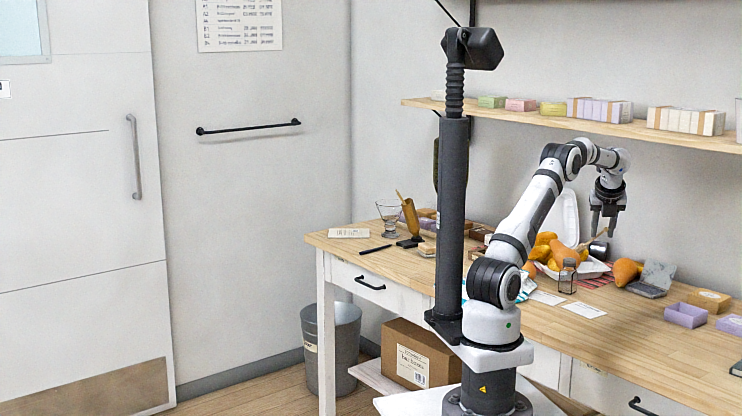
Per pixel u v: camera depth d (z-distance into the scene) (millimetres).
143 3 2485
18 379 2478
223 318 2985
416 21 2761
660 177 2067
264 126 2860
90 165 2485
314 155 3101
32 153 2362
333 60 3063
